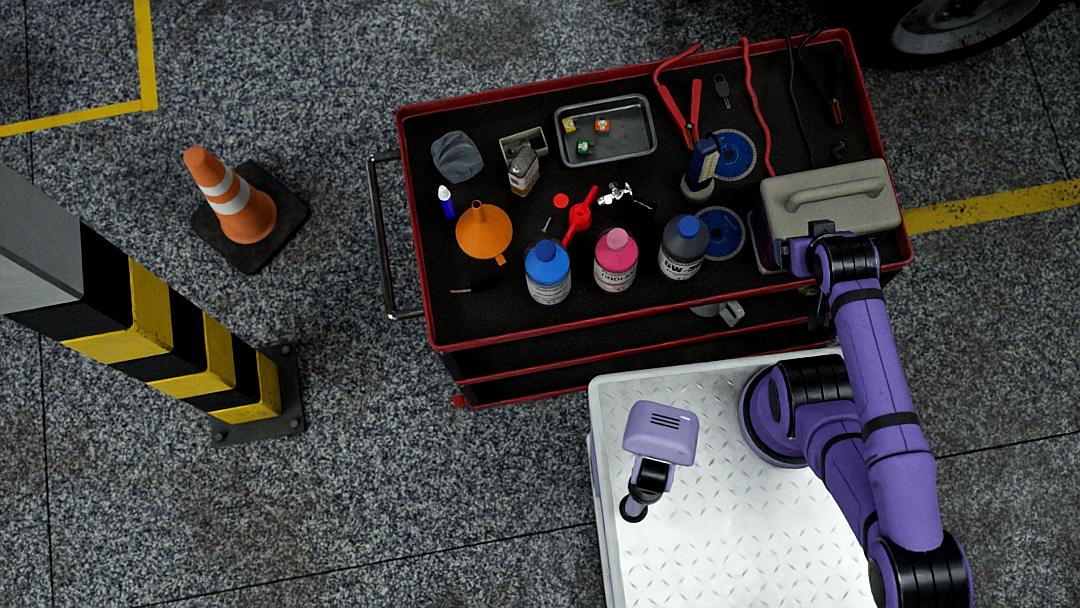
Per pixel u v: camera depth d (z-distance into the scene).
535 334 2.043
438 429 2.877
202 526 2.832
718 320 2.394
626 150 2.147
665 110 2.171
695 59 2.178
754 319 2.392
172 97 3.172
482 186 2.142
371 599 2.766
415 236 2.080
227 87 3.174
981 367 2.867
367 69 3.172
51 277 1.637
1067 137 3.033
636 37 3.167
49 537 2.842
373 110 3.136
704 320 2.395
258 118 3.143
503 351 2.394
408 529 2.810
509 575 2.769
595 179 2.137
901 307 2.919
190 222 3.041
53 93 3.191
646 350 2.370
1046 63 3.097
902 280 2.939
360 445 2.874
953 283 2.932
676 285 2.072
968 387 2.854
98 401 2.933
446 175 2.137
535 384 2.711
